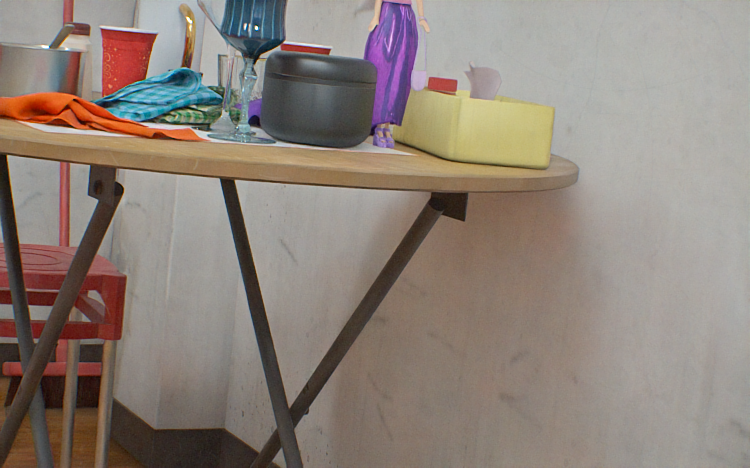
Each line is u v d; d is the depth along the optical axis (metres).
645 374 2.008
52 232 3.706
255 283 2.246
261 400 3.014
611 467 2.060
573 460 2.135
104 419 2.587
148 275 3.147
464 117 1.802
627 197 2.057
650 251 2.011
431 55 2.510
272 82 1.800
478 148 1.812
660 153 2.000
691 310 1.934
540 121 1.826
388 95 1.881
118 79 2.050
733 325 1.865
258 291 2.241
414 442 2.508
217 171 1.540
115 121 1.701
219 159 1.541
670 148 1.983
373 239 2.652
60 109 1.727
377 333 2.628
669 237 1.978
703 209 1.922
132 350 3.214
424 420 2.484
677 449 1.944
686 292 1.944
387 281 1.955
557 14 2.210
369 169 1.597
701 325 1.916
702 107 1.930
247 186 3.104
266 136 1.881
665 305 1.979
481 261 2.359
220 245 3.096
